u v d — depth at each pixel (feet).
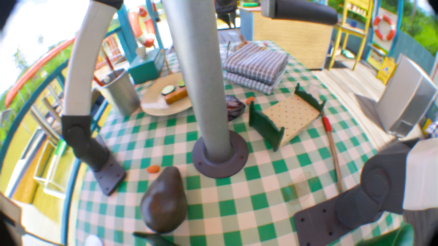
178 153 0.880
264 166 0.769
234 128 0.970
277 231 0.530
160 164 0.835
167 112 1.063
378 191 0.249
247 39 5.051
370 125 3.489
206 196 0.690
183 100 1.201
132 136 1.014
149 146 0.934
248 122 0.992
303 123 0.834
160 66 1.666
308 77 1.320
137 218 0.607
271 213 0.595
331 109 0.995
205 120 0.552
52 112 4.258
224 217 0.610
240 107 0.938
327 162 0.718
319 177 0.669
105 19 0.466
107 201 0.662
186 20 0.281
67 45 9.767
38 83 43.906
